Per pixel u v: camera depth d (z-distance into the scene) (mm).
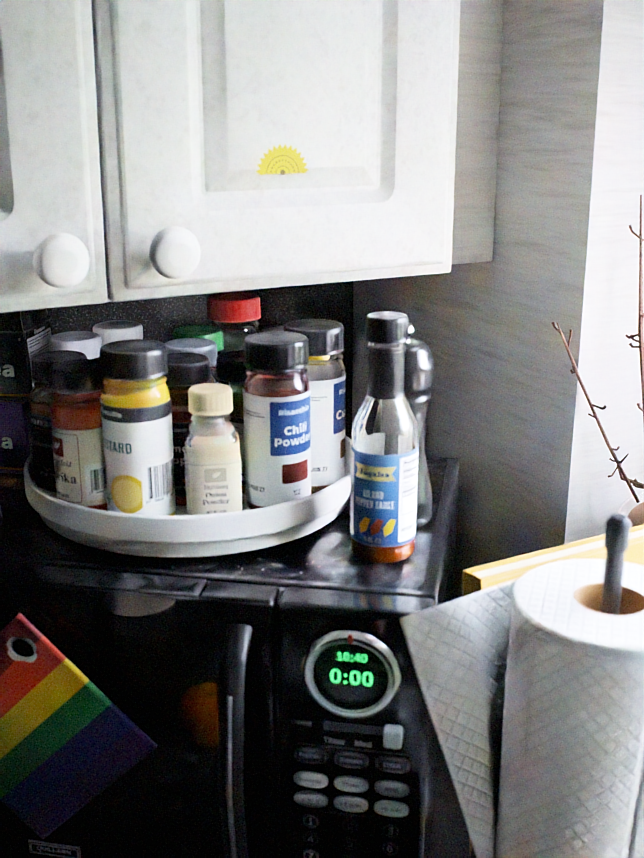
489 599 625
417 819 688
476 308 966
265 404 713
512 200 895
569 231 836
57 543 748
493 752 662
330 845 707
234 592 673
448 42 784
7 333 858
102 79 674
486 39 864
